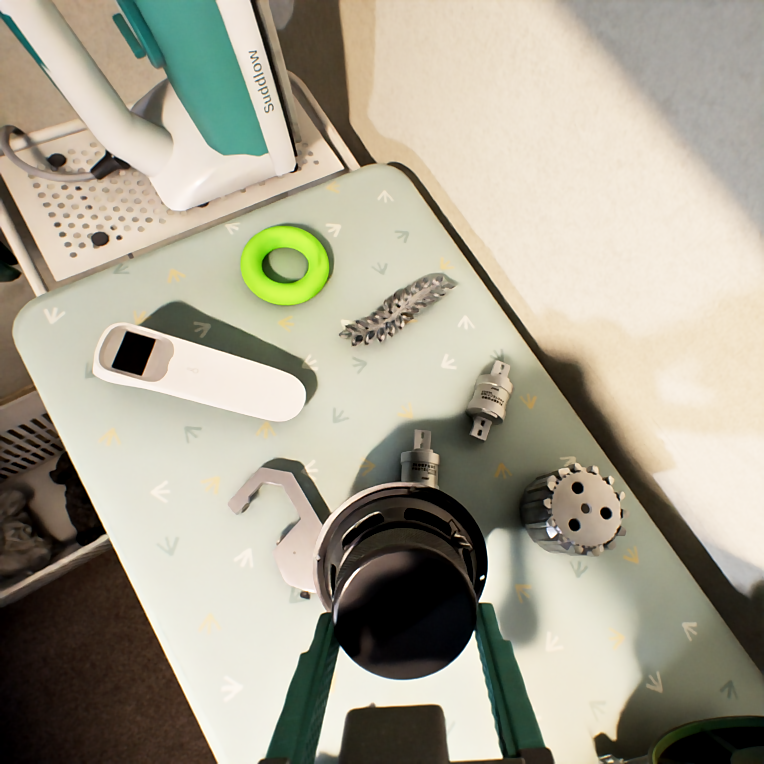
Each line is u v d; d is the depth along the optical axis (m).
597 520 0.323
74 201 0.406
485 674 0.215
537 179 0.345
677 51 0.230
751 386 0.282
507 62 0.318
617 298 0.336
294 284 0.370
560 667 0.331
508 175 0.368
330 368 0.372
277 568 0.324
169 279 0.374
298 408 0.339
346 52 0.480
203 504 0.329
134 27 0.308
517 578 0.345
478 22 0.322
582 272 0.352
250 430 0.348
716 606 0.407
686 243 0.273
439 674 0.319
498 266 0.436
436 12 0.350
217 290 0.377
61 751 0.958
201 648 0.303
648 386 0.351
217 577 0.317
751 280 0.252
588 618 0.344
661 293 0.303
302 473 0.345
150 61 0.329
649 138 0.262
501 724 0.179
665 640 0.347
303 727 0.186
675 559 0.367
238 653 0.305
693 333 0.298
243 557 0.323
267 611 0.315
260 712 0.298
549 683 0.327
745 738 0.294
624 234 0.305
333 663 0.235
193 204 0.410
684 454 0.353
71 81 0.315
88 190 0.411
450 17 0.341
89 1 0.479
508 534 0.354
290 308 0.382
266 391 0.333
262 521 0.331
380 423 0.364
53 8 0.285
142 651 1.029
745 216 0.240
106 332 0.306
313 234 0.405
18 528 1.005
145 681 1.014
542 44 0.289
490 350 0.397
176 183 0.399
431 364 0.385
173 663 0.300
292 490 0.327
